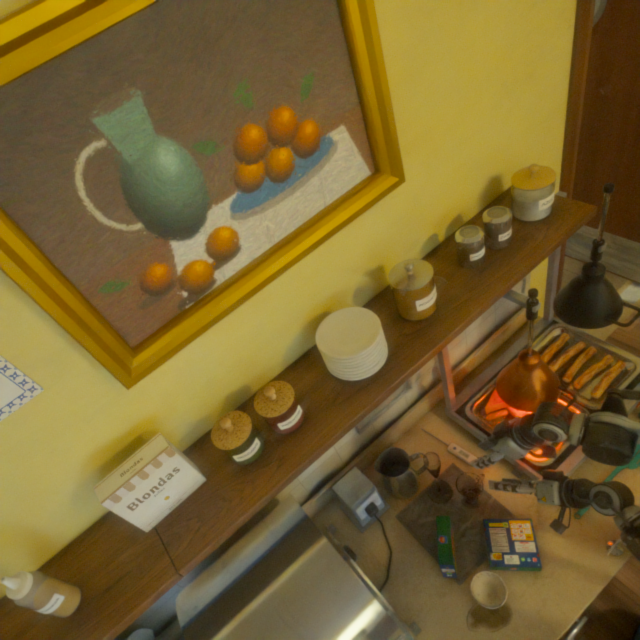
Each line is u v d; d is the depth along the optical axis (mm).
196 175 794
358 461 1559
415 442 1623
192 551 937
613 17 2004
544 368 1294
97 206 727
